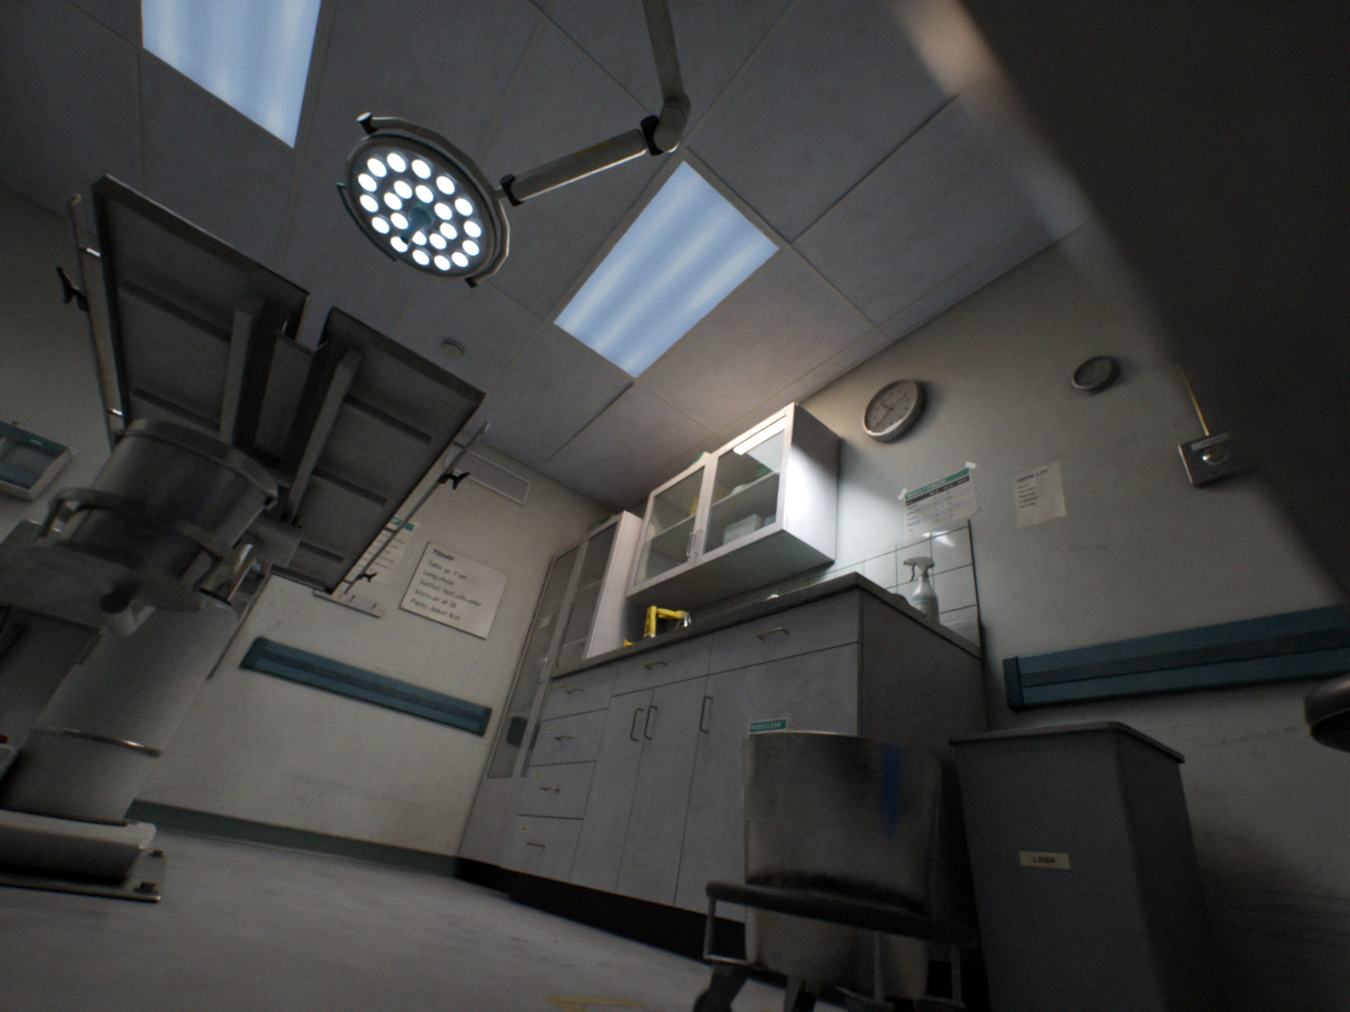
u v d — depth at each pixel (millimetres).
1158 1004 995
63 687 1166
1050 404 2077
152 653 1218
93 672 1171
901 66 2004
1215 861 1261
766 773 807
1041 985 1136
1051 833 1219
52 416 2811
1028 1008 1140
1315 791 1194
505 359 3475
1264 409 98
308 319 3453
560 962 1072
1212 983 1089
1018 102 68
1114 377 1929
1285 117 65
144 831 1146
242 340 956
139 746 1178
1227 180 71
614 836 1925
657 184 2461
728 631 1934
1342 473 107
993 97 69
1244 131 67
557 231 2722
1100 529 1754
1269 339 88
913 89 2054
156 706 1208
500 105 2296
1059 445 1980
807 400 3322
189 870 1397
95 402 2927
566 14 2022
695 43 2034
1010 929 1214
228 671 2902
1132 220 77
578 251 2793
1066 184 75
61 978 503
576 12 2013
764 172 2360
